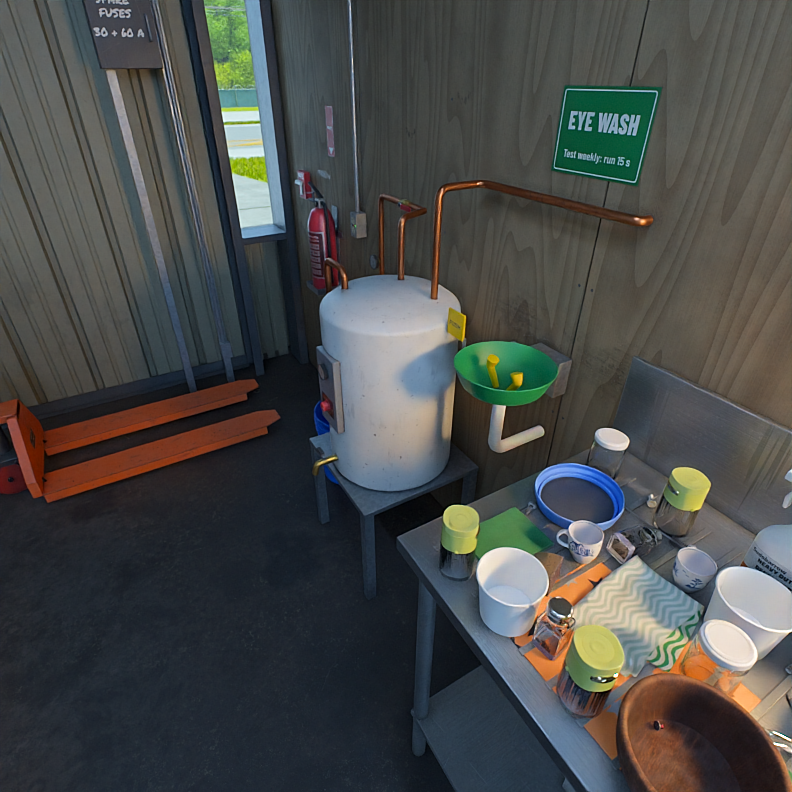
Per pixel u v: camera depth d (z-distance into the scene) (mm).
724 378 1007
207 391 2986
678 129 953
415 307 1471
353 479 1742
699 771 652
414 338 1409
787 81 792
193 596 1903
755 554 834
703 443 1038
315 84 2218
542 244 1327
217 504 2311
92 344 2883
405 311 1447
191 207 2634
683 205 983
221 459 2583
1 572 1999
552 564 882
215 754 1459
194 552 2079
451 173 1572
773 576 813
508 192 1328
